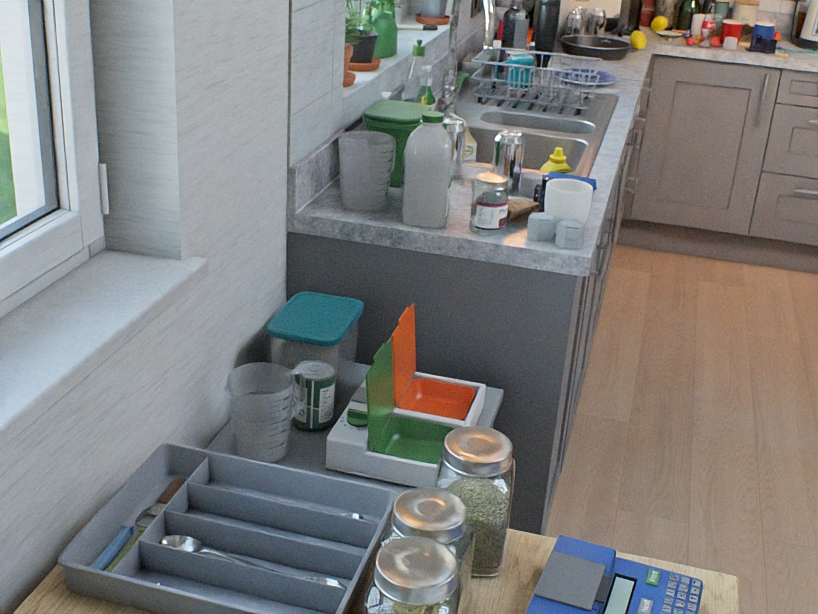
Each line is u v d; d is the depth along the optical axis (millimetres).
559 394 2058
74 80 1444
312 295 2031
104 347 1359
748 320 3901
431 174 1968
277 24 1847
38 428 1297
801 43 4233
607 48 3662
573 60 3673
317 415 1841
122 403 1509
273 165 1946
